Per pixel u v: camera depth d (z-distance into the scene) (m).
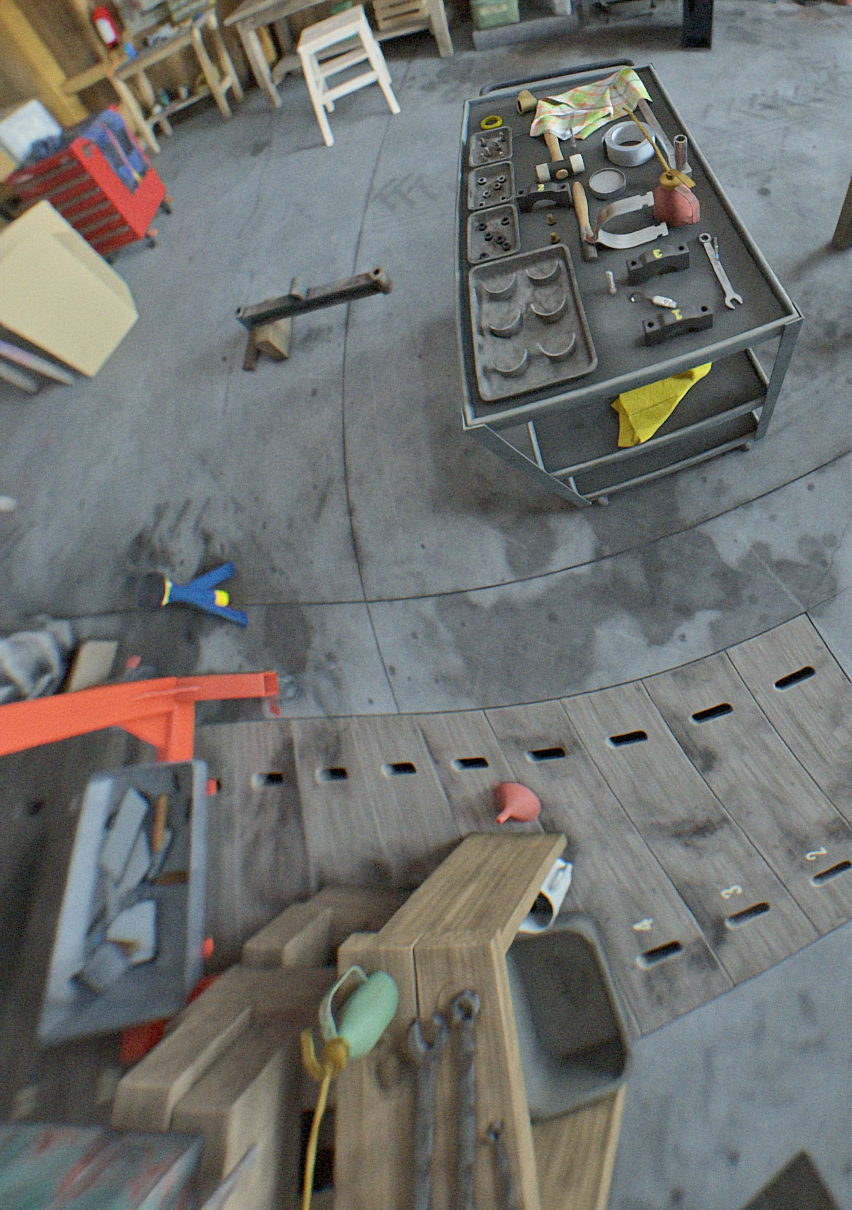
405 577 0.714
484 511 0.963
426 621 0.639
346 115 2.142
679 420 0.899
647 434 0.849
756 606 0.925
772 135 2.498
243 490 0.598
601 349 0.646
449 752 0.341
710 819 0.382
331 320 1.233
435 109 2.297
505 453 0.583
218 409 0.730
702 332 0.699
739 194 2.121
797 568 1.021
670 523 1.074
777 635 0.866
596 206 0.862
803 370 1.514
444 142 2.096
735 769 0.526
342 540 0.698
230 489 0.565
